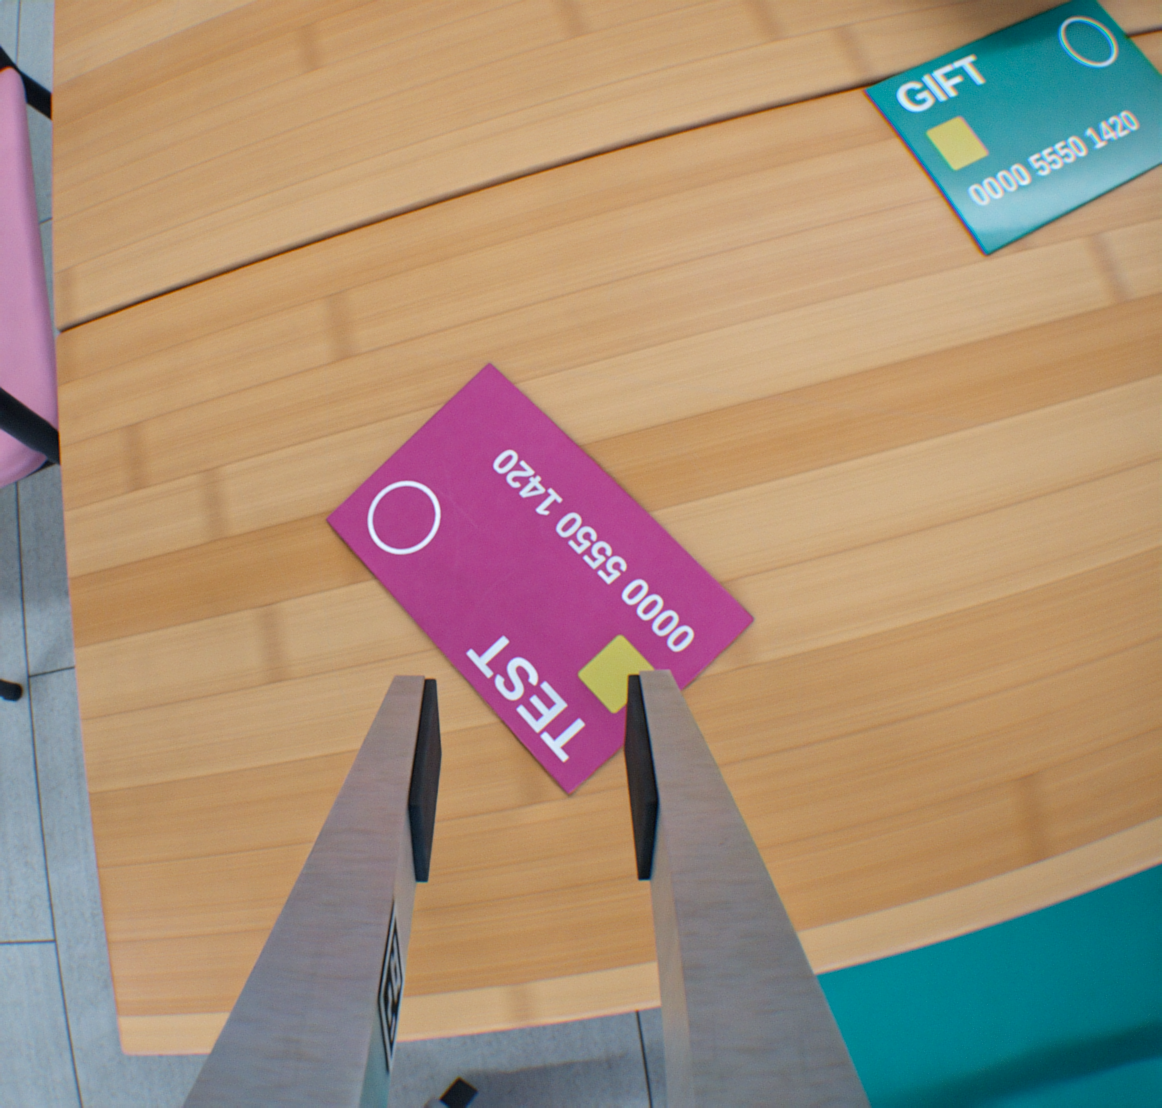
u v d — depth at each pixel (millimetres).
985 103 212
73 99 314
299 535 245
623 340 231
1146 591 175
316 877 134
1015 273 202
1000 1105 361
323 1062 106
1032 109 207
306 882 134
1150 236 191
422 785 151
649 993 192
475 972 205
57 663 1130
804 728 196
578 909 202
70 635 1134
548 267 242
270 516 249
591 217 241
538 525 225
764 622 204
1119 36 202
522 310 241
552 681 215
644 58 248
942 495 197
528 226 246
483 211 252
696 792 141
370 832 141
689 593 210
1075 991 364
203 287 274
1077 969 367
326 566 241
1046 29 210
